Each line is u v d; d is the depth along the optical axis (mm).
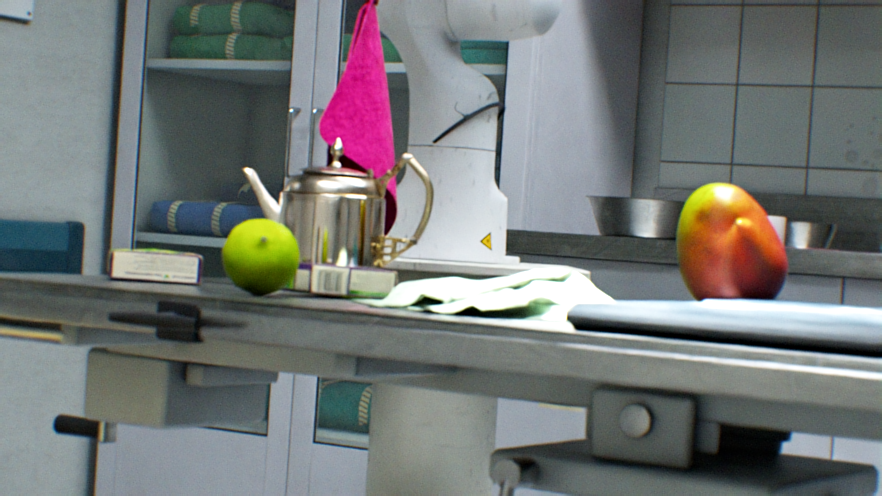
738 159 3826
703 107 3866
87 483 4100
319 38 3813
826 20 3742
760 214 1958
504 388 1774
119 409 2003
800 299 3122
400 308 1692
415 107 2524
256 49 3898
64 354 4017
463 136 2498
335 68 3792
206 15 3964
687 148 3881
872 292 3062
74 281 1831
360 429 3751
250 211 3895
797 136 3766
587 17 3739
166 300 1671
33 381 3945
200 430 3936
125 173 4051
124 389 2001
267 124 3880
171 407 1980
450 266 2384
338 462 3766
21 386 3918
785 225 3495
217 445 3913
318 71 3812
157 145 4019
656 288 3249
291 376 3826
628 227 3415
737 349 1449
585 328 1527
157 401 1979
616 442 1693
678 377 1434
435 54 2512
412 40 2515
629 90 3907
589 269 3313
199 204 3960
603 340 1505
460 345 1528
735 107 3835
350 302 1776
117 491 4040
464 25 2508
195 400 2011
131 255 1913
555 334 1526
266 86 3883
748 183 3815
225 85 3935
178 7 4000
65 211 3993
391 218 2250
